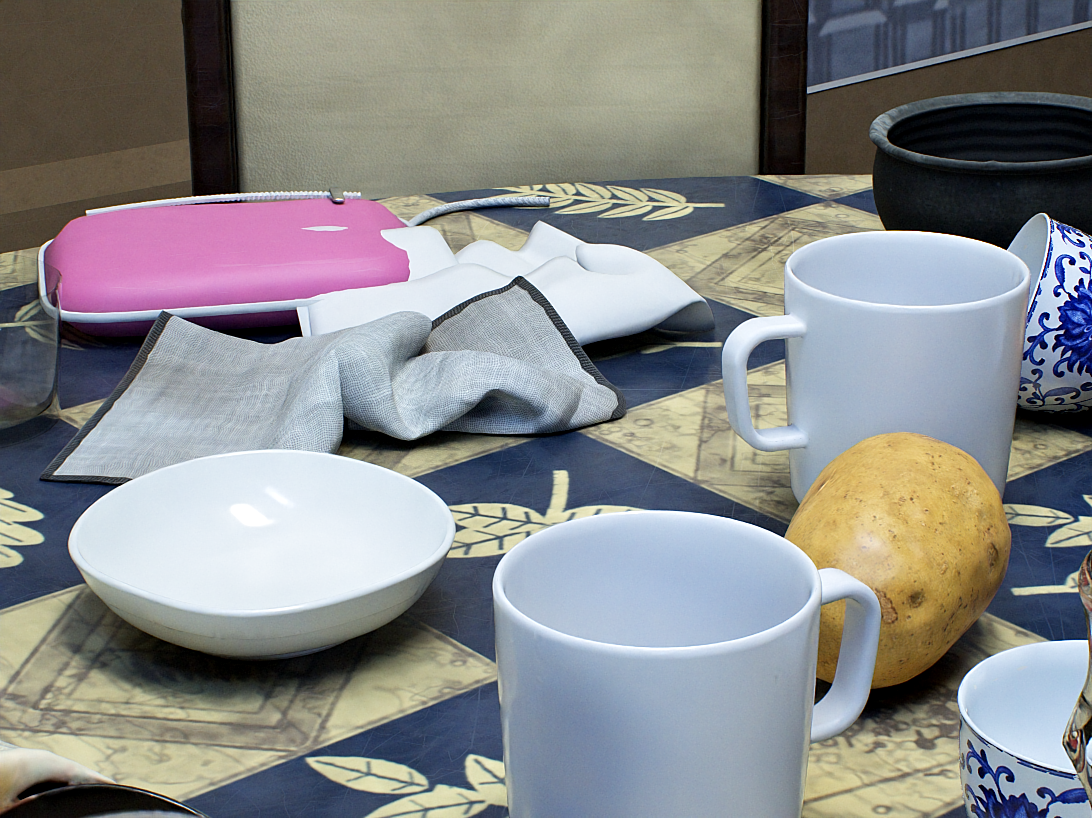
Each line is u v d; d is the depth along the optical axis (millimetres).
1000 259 965
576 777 684
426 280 1173
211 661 871
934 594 816
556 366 1112
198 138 1410
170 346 1132
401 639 886
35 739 822
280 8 1387
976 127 1276
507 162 1429
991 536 843
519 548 722
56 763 570
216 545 932
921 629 815
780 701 682
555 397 1052
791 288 938
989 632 887
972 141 1279
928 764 803
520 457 1035
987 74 2000
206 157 1413
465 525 974
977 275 977
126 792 576
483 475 1019
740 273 1248
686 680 665
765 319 935
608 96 1417
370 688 852
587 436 1056
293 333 1173
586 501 994
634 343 1158
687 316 1166
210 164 1415
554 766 687
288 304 1162
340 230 1206
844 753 810
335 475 946
